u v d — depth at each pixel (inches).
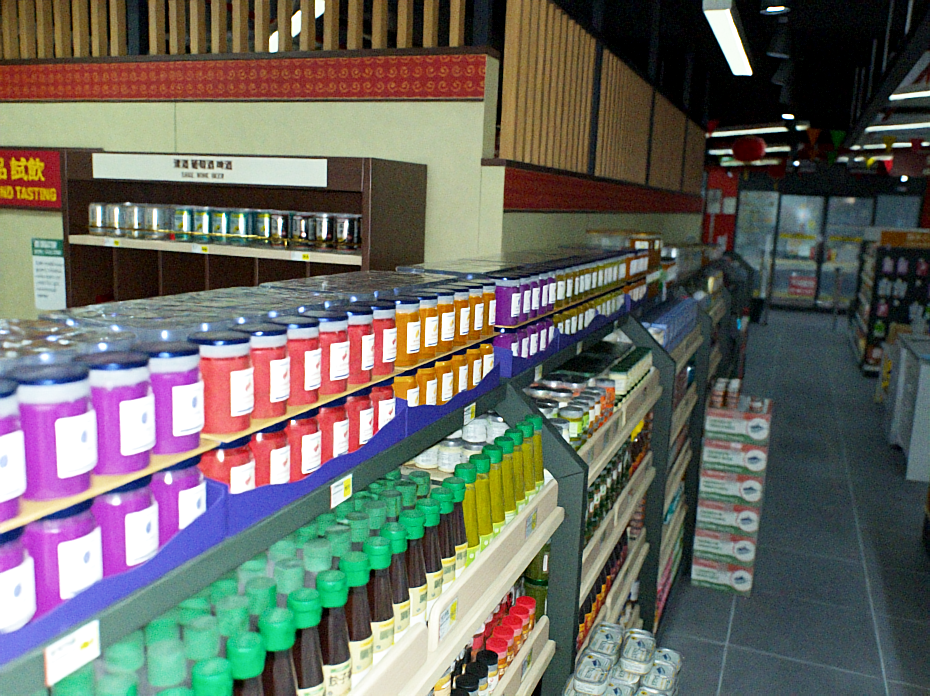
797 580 169.00
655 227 223.35
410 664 41.27
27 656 25.48
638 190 194.80
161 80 124.46
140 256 116.93
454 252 111.28
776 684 131.40
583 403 77.97
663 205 232.07
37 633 25.97
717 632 146.81
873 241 478.48
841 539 191.39
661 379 113.45
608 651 65.12
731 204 638.00
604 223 164.83
